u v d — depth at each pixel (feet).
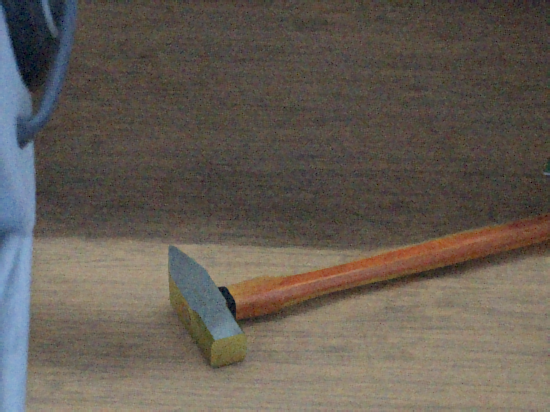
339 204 4.409
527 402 3.783
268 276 4.027
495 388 3.821
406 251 4.116
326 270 4.055
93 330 3.982
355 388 3.819
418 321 4.016
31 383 3.828
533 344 3.948
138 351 3.921
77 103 4.810
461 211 4.385
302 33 5.146
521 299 4.086
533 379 3.847
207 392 3.806
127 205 4.400
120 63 4.994
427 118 4.754
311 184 4.483
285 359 3.900
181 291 3.963
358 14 5.246
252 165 4.556
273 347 3.935
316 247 4.254
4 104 1.780
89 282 4.133
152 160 4.573
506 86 4.898
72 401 3.779
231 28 5.169
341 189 4.465
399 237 4.291
